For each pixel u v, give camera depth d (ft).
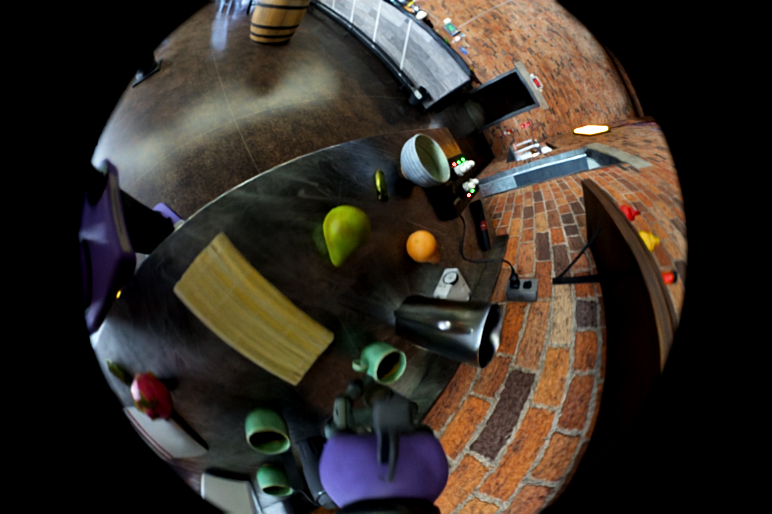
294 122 3.530
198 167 2.130
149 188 1.282
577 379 0.456
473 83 9.711
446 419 0.858
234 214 0.641
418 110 7.052
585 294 0.849
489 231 2.361
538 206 2.502
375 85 5.488
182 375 0.330
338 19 4.363
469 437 0.639
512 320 1.281
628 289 0.276
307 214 0.871
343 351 0.904
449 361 1.275
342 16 3.897
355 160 1.079
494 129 11.586
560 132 7.291
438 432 0.785
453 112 10.092
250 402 0.530
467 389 1.000
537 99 6.958
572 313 0.854
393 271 1.176
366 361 0.838
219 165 2.459
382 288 1.110
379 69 5.844
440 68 5.034
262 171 3.097
